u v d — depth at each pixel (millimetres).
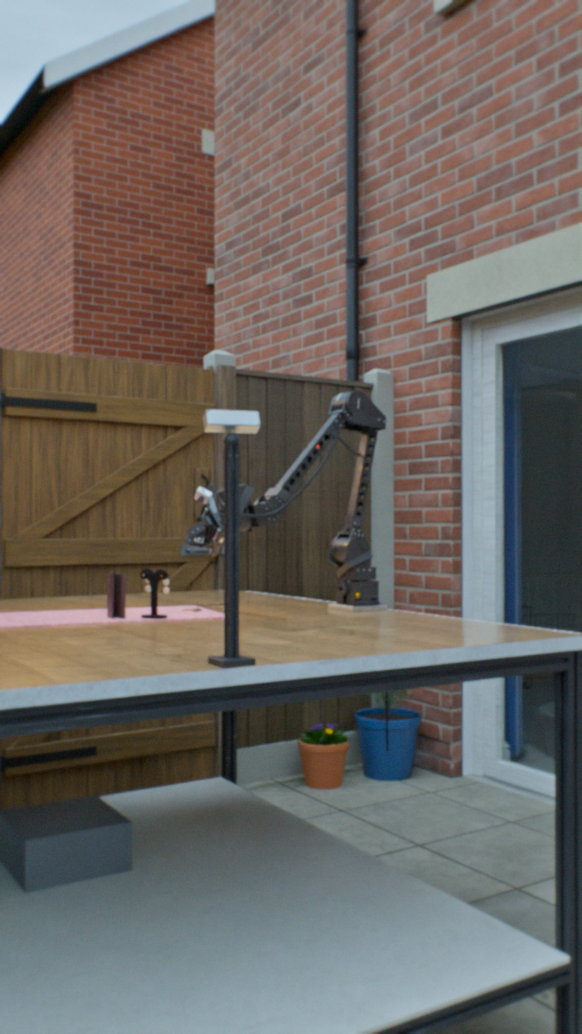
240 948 1928
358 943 1950
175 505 3774
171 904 2152
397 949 1923
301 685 1554
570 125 3519
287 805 3676
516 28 3757
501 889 2826
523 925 2573
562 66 3554
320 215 4936
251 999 1721
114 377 3632
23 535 3410
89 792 3567
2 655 1624
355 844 3226
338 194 4803
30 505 3448
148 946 1937
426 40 4221
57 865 2261
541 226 3641
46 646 1744
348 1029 1618
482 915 2090
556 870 1922
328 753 3868
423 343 4233
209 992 1746
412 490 4297
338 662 1581
